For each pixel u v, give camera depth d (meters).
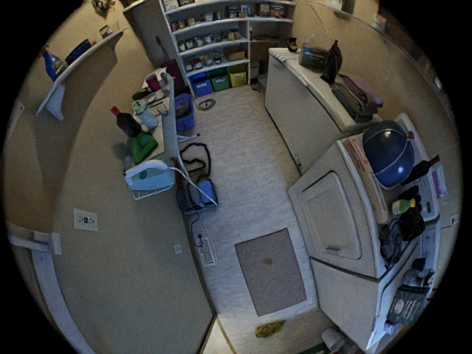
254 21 1.091
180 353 0.327
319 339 0.726
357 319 0.330
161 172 0.519
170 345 0.329
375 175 0.419
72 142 0.292
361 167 0.423
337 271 0.654
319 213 0.814
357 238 0.473
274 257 1.177
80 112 0.321
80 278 0.185
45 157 0.158
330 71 0.614
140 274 0.488
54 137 0.194
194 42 1.261
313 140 0.982
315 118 0.856
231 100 1.821
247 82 1.896
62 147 0.239
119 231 0.479
